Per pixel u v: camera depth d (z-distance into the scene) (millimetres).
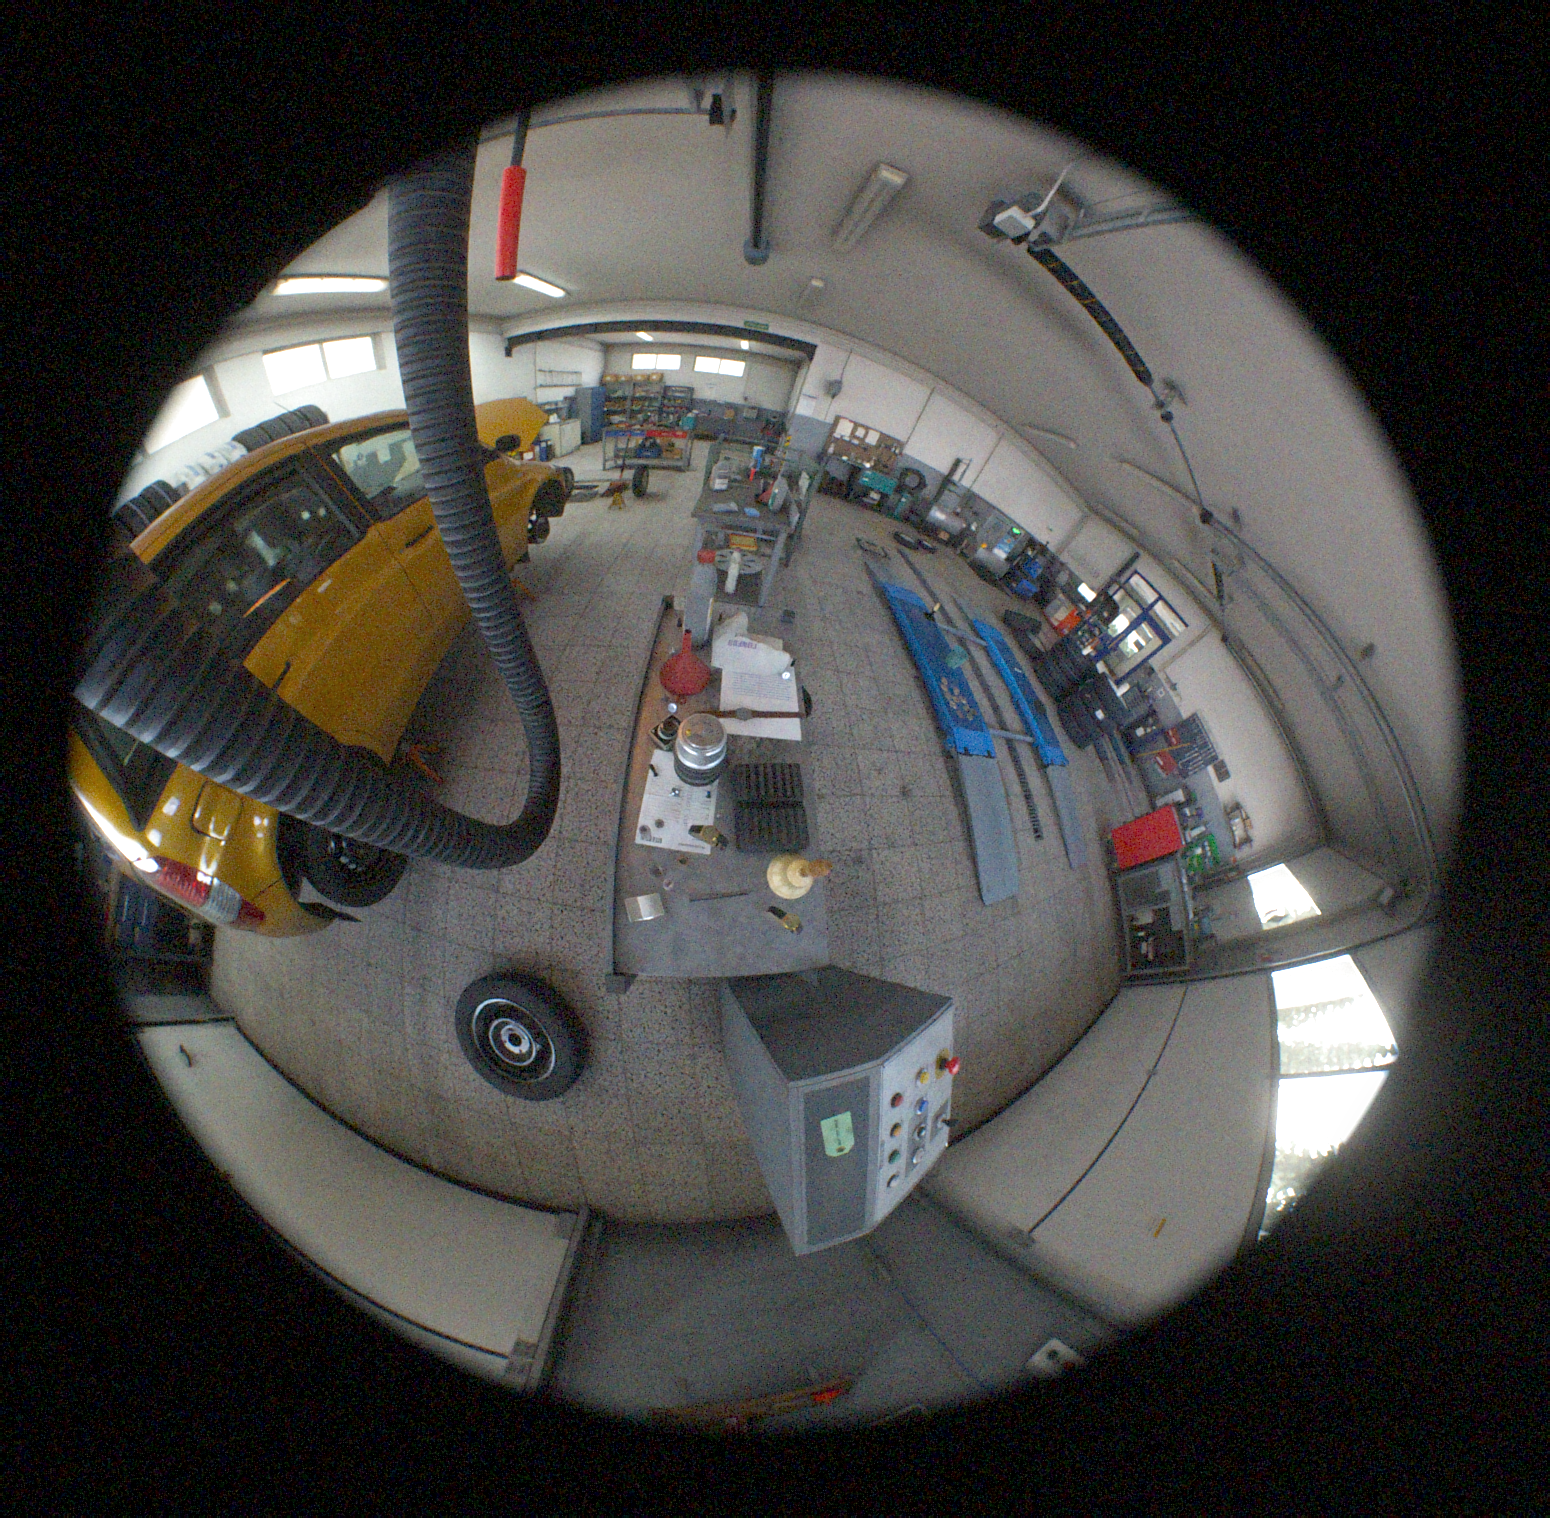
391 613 575
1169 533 1427
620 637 1789
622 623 1851
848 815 1587
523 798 1206
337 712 404
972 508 4630
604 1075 719
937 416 3109
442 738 1174
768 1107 302
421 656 822
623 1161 475
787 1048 357
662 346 3578
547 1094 506
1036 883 1671
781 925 471
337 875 364
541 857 1116
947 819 1731
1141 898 1463
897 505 4891
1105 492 2290
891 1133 218
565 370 2618
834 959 1217
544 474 1235
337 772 95
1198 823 2152
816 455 4268
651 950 403
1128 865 1726
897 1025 386
